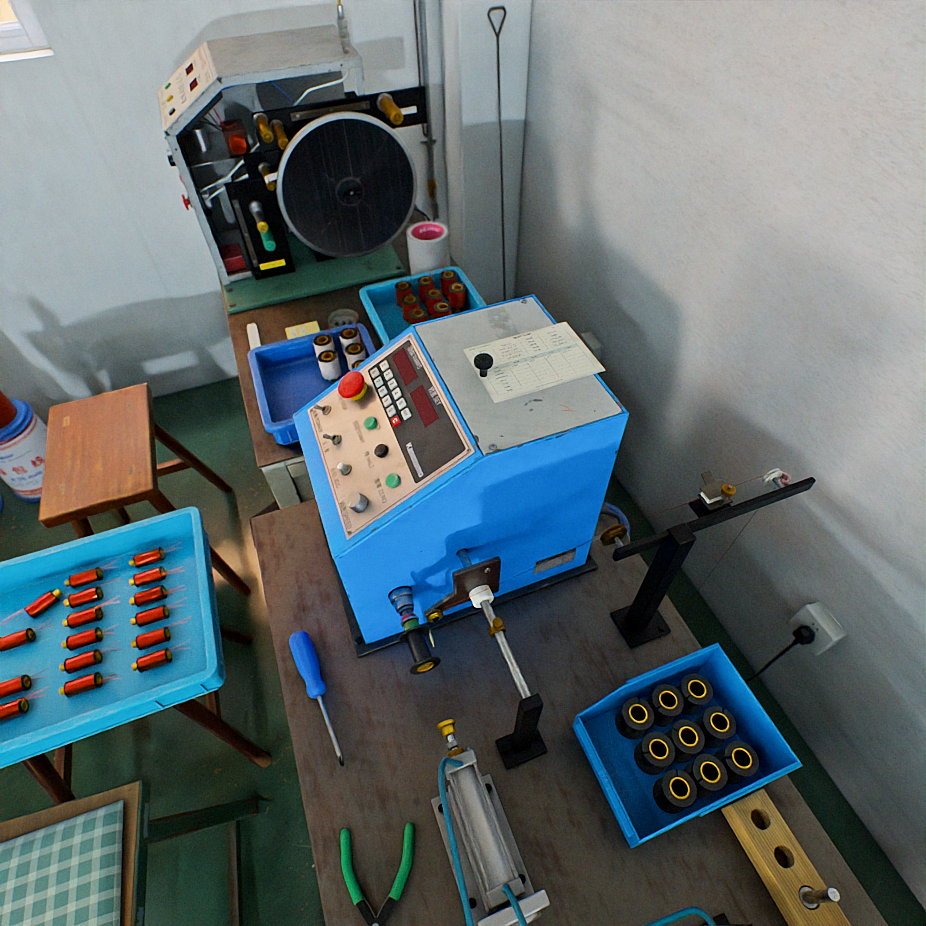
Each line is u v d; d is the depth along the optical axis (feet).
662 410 5.210
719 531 4.939
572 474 2.345
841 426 3.481
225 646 5.277
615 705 2.543
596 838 2.299
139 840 3.065
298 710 2.630
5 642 3.422
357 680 2.711
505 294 6.992
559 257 6.186
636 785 2.400
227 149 4.403
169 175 5.648
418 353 2.433
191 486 6.454
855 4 2.724
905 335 2.959
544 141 5.771
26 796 4.537
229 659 5.200
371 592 2.447
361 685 2.696
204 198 4.315
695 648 2.778
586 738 2.387
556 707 2.618
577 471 2.342
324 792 2.419
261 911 4.056
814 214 3.239
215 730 4.104
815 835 2.292
